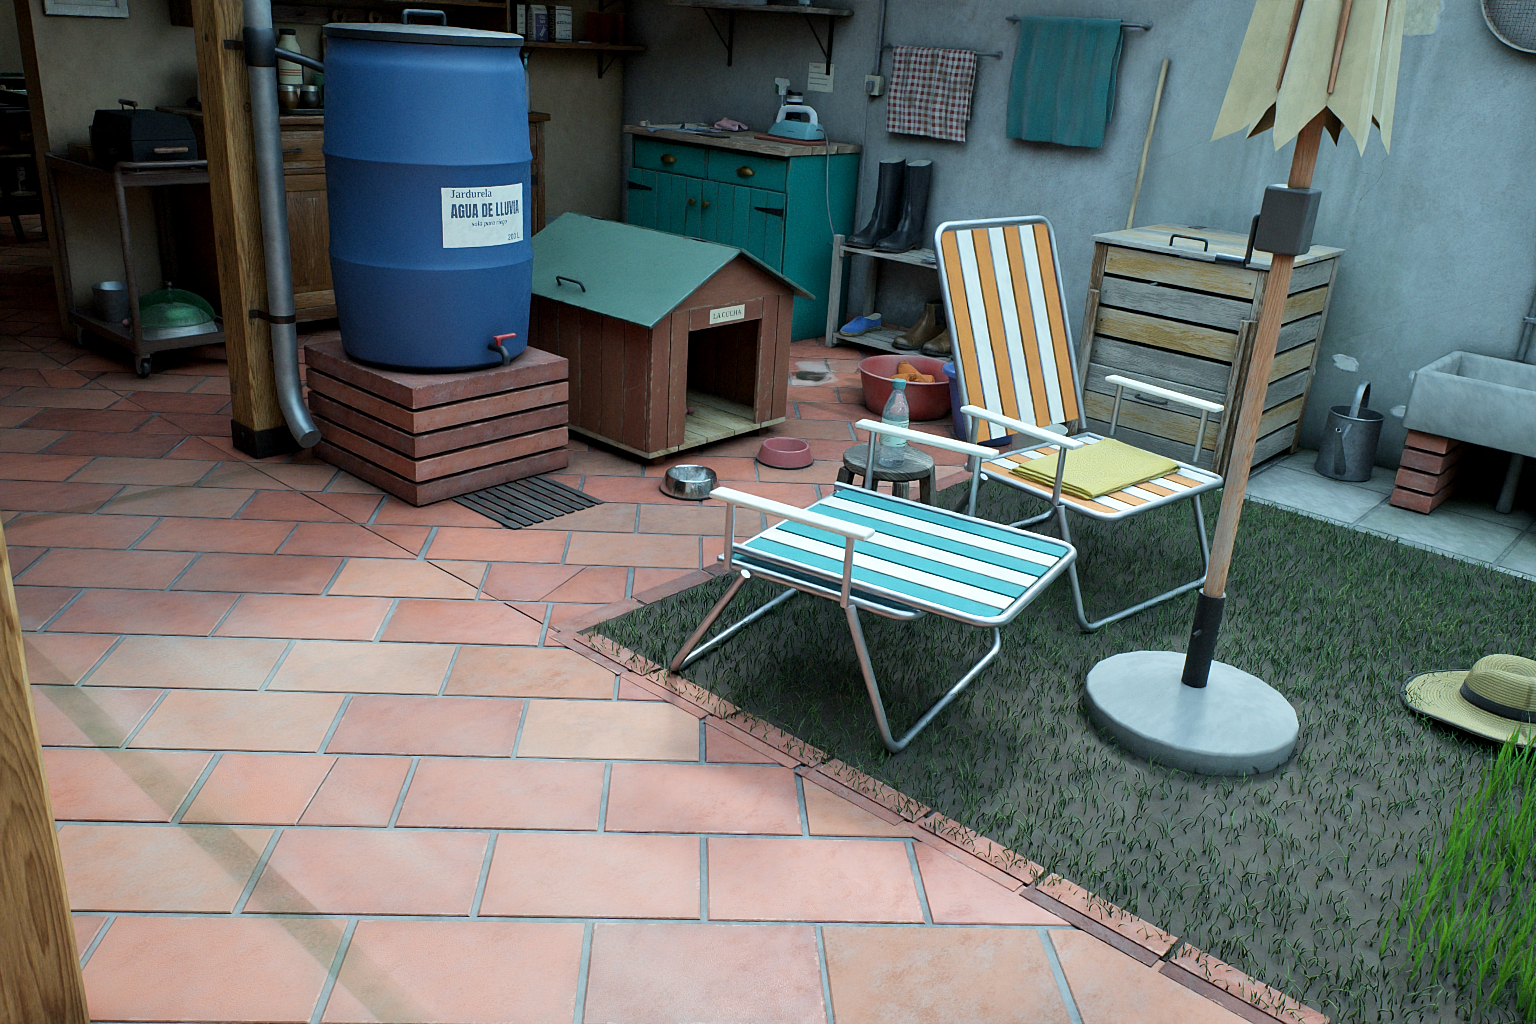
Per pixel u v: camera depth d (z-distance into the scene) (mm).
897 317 5699
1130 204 4825
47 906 1475
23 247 6607
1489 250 4045
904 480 3040
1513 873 2207
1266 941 2014
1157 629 3075
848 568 2339
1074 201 4979
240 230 3571
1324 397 4504
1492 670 2697
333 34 3259
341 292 3508
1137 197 4711
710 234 5664
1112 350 4270
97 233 4829
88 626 2761
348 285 3466
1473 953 1951
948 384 4548
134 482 3577
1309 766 2511
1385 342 4322
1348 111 2108
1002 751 2504
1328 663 2894
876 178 5597
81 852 2043
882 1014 1813
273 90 3410
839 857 2151
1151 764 2492
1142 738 2501
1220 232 4464
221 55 3395
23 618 2778
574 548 3323
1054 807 2318
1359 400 4165
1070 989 1886
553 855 2109
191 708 2472
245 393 3768
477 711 2526
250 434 3802
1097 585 3304
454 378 3506
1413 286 4221
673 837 2175
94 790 2202
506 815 2206
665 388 3871
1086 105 4775
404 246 3363
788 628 2936
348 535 3315
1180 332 4092
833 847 2176
